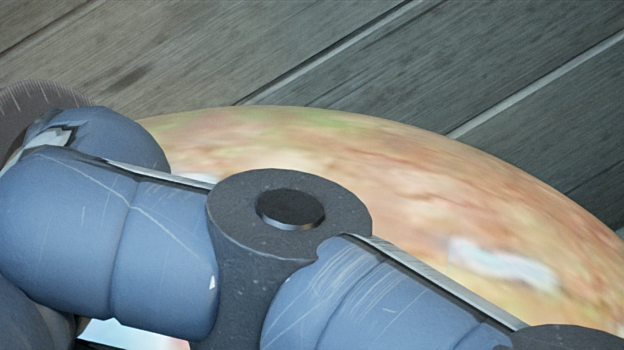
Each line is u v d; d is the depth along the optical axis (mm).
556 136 1020
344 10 869
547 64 968
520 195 349
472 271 315
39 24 791
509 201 343
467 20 912
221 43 850
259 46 863
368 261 151
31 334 157
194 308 155
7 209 157
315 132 350
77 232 155
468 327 145
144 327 159
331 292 149
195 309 155
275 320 151
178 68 851
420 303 146
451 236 321
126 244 155
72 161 159
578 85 992
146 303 156
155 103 863
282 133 348
